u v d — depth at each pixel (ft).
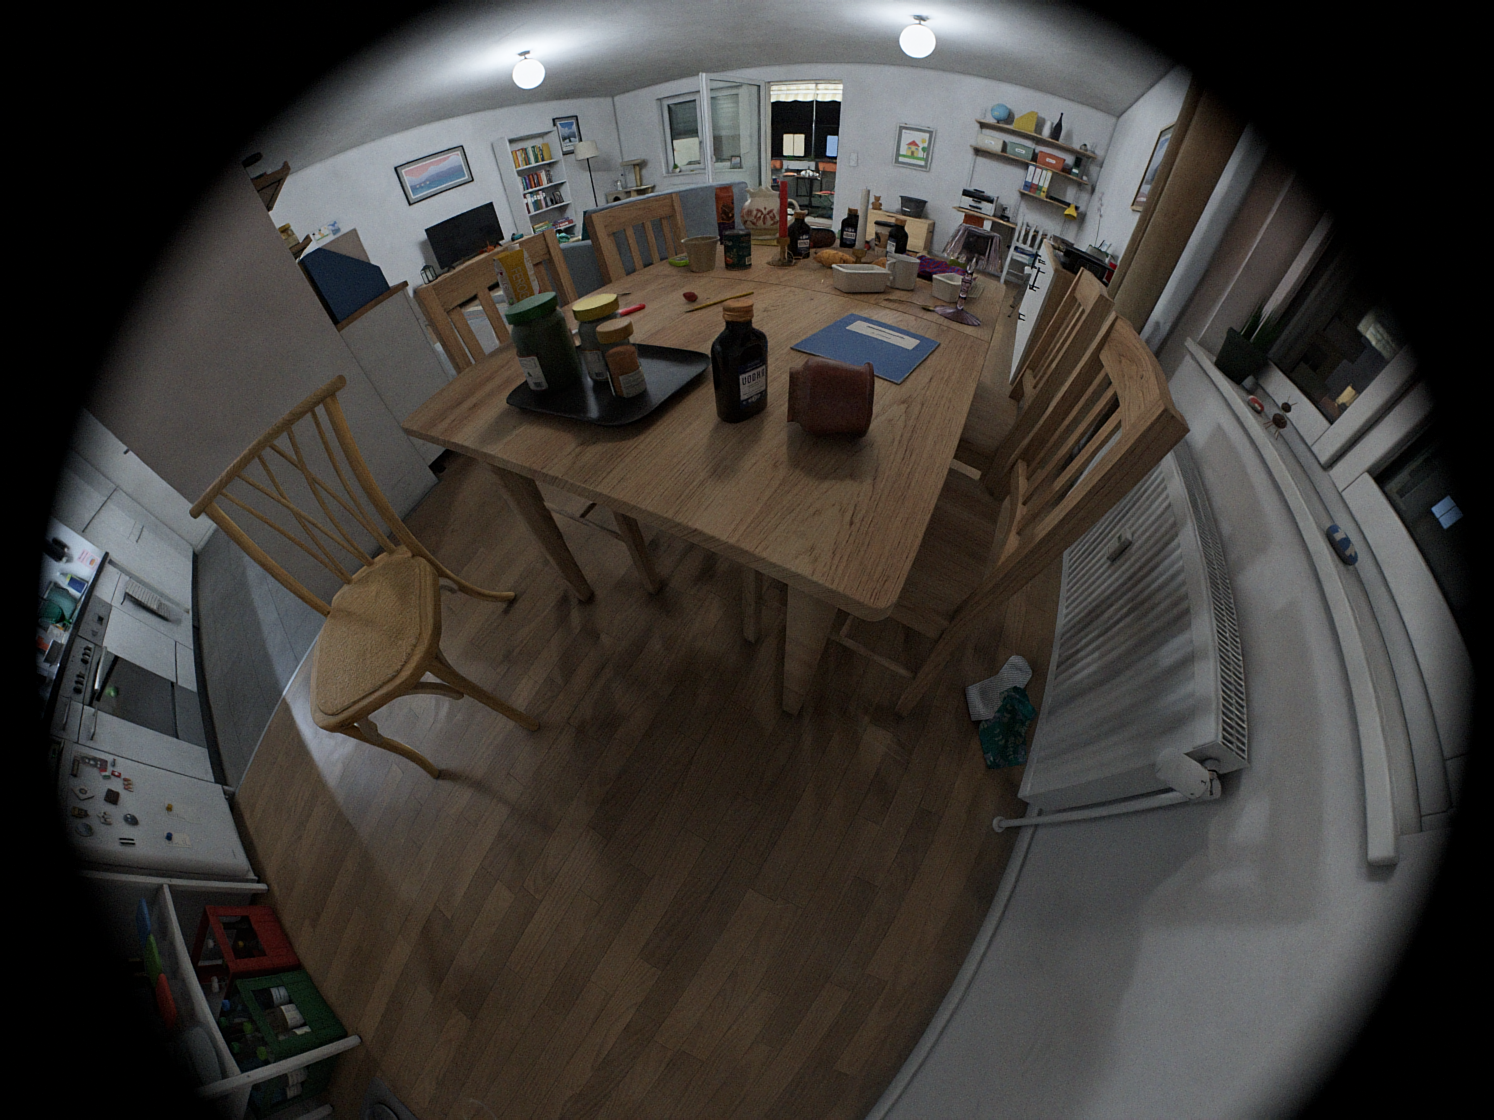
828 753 3.291
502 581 4.080
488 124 5.500
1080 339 1.635
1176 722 1.348
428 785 3.108
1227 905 0.808
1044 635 3.714
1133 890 1.416
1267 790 0.863
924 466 1.317
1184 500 1.676
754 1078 2.111
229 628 4.023
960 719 3.377
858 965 2.542
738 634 3.754
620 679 3.582
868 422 1.210
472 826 2.974
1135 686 1.791
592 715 3.441
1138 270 1.934
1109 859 1.743
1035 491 1.862
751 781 3.205
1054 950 1.716
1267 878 0.681
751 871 2.900
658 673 3.604
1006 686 3.465
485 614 3.904
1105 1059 0.863
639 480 1.292
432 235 7.161
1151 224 1.493
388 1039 1.874
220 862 1.790
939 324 1.963
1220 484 1.652
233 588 4.490
